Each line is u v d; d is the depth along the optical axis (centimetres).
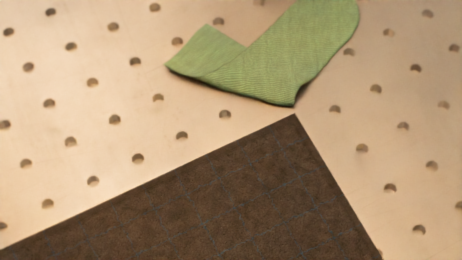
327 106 95.2
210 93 95.8
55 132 94.2
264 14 99.5
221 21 99.9
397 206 91.0
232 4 100.0
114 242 89.2
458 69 96.9
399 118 94.7
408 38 98.3
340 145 93.5
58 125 94.5
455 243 89.5
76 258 88.6
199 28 98.8
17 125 94.5
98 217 90.2
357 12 99.2
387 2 100.0
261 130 93.7
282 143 93.2
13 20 99.4
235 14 99.5
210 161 92.4
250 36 98.4
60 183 92.1
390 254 89.1
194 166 92.2
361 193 91.5
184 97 95.7
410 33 98.5
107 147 93.5
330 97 95.6
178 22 99.1
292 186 91.4
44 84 96.3
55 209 91.0
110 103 95.4
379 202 91.2
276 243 89.1
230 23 99.1
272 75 95.3
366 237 89.3
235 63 95.0
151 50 97.8
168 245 89.1
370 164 92.7
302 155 92.6
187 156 93.1
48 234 89.6
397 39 98.3
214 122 94.6
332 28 98.4
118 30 98.8
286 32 98.2
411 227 90.2
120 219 90.1
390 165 92.7
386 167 92.6
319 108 95.1
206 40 97.6
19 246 89.1
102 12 99.7
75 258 88.6
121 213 90.4
